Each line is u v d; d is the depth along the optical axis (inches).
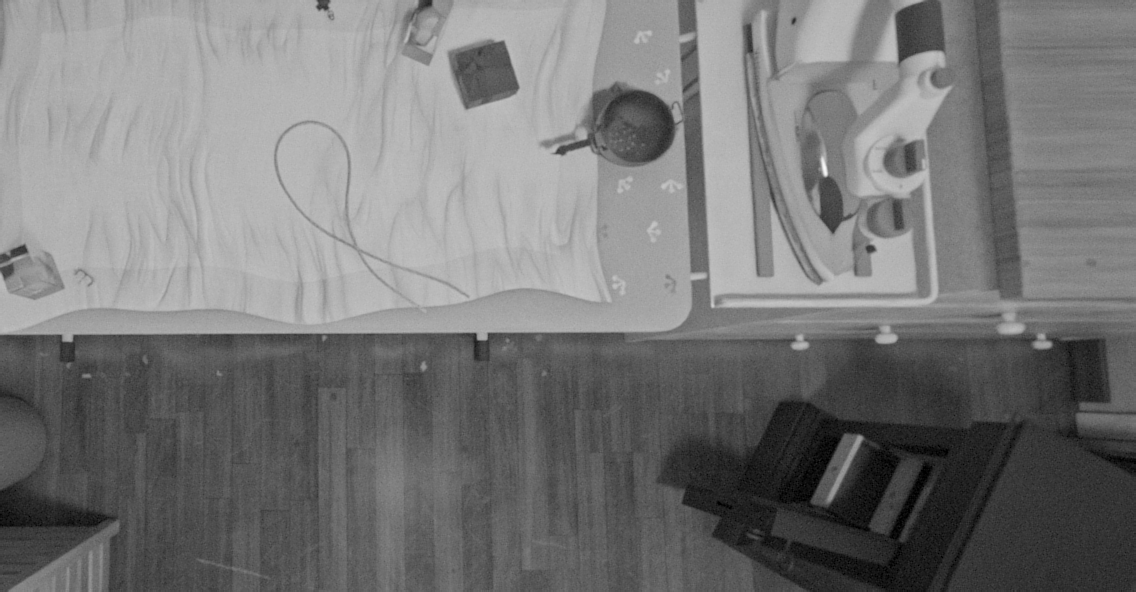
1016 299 26.24
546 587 59.31
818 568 49.14
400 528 59.71
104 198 26.89
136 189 26.92
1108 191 26.07
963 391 60.75
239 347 61.01
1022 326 36.42
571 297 26.64
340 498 59.92
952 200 28.91
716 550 59.59
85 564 51.95
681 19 39.20
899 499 47.84
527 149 27.07
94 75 27.30
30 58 27.33
